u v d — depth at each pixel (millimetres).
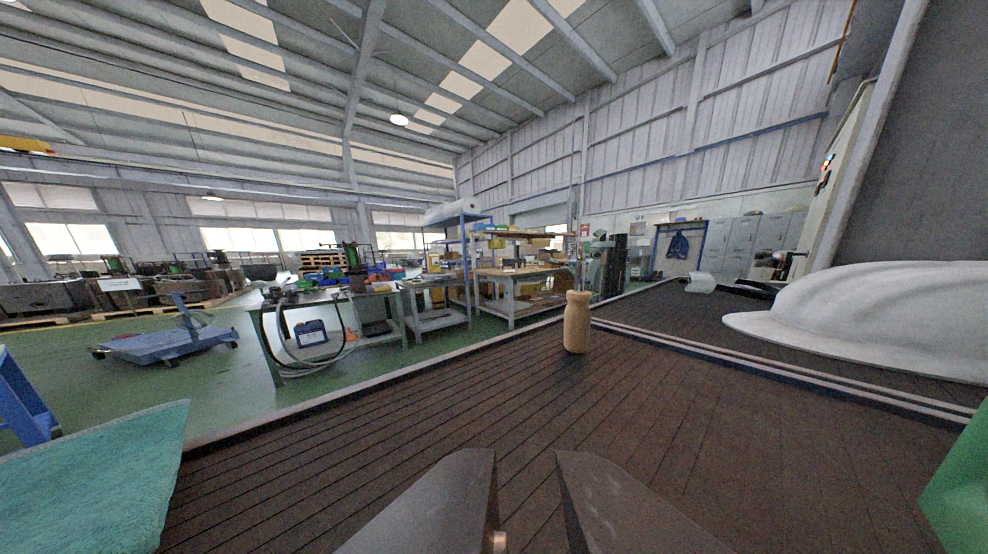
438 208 3153
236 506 109
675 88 4429
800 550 88
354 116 6854
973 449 87
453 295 3352
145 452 111
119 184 8996
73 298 3067
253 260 11675
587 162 6108
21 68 5324
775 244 3414
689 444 135
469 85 5796
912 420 150
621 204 5622
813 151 3357
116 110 6619
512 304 2156
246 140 8376
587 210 6374
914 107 551
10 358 926
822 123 3257
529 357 249
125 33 4640
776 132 3573
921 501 101
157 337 1953
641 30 4013
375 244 9914
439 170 12492
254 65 5315
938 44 518
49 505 87
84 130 6980
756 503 104
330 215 13286
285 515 104
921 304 207
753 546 89
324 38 4420
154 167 5999
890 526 94
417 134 8830
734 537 92
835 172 781
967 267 214
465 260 2728
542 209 7478
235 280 4625
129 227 9316
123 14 4194
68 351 2007
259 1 3816
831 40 3006
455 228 18525
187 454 133
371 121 7834
